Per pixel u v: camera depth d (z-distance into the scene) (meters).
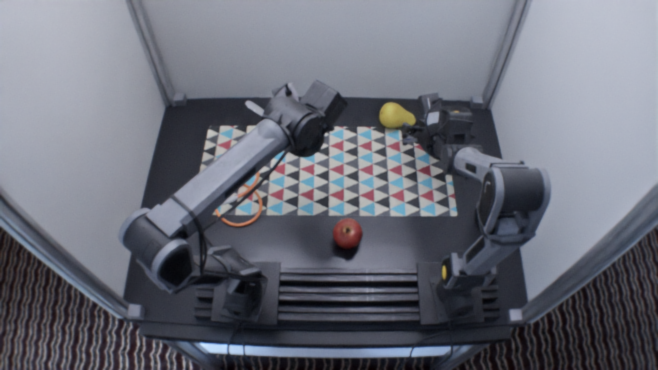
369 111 1.254
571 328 1.777
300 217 1.091
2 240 1.991
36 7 0.608
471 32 1.060
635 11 0.546
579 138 0.760
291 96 0.861
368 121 1.236
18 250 1.966
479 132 1.219
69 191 0.762
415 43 1.102
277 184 1.136
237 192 1.125
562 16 0.790
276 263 0.994
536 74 0.940
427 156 1.177
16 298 1.839
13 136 0.585
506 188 0.583
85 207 0.823
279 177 1.146
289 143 0.702
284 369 1.727
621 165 0.621
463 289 0.870
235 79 1.220
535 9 0.914
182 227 0.577
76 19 0.742
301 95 1.276
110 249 0.931
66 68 0.728
